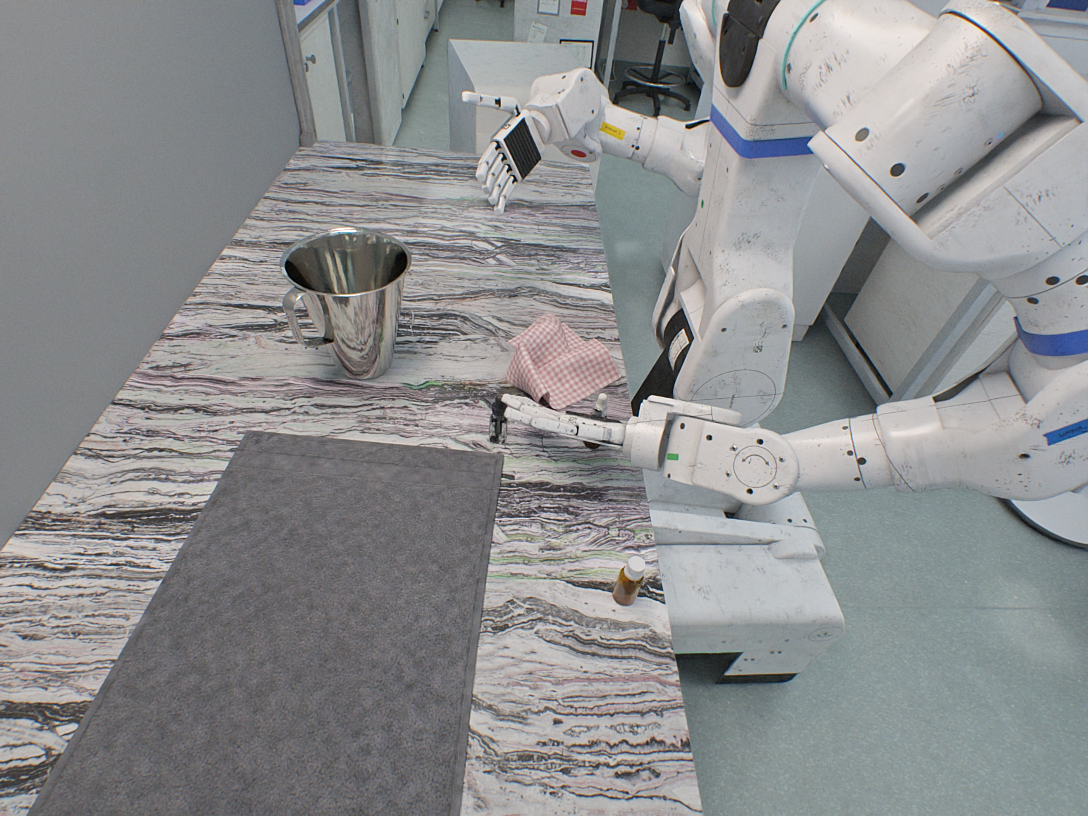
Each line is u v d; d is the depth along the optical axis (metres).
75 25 0.704
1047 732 1.318
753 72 0.572
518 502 0.754
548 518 0.741
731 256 0.717
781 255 0.719
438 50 4.777
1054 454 0.470
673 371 0.903
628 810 0.524
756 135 0.597
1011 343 0.536
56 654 0.570
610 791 0.534
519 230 1.272
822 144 0.461
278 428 0.803
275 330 0.951
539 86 0.947
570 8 3.765
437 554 0.684
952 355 1.749
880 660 1.401
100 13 0.745
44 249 0.676
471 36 5.201
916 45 0.425
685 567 1.102
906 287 1.958
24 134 0.639
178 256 0.952
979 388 0.547
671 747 0.565
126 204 0.816
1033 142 0.403
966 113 0.404
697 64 0.830
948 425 0.530
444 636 0.616
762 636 1.095
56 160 0.686
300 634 0.603
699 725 1.255
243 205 1.173
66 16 0.689
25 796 0.489
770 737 1.252
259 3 1.194
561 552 0.707
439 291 1.076
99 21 0.744
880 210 0.442
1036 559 1.664
